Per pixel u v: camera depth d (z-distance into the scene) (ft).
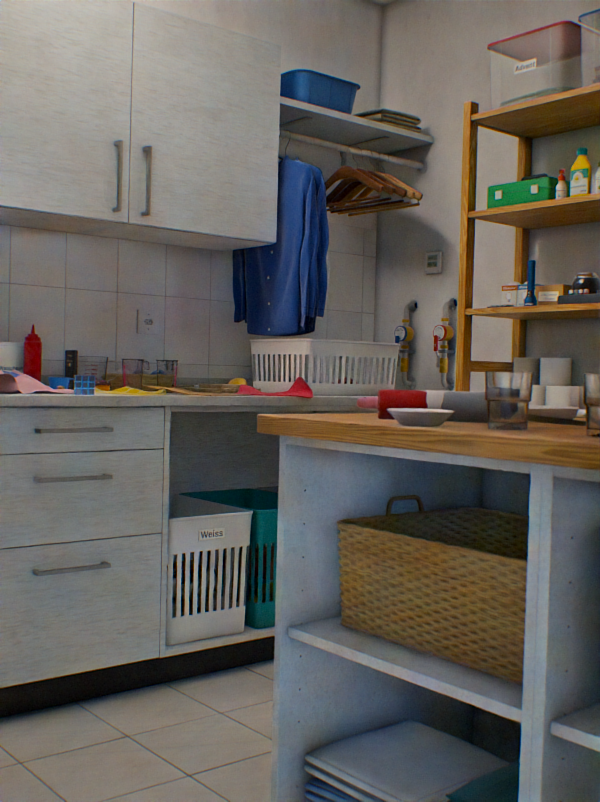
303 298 10.799
